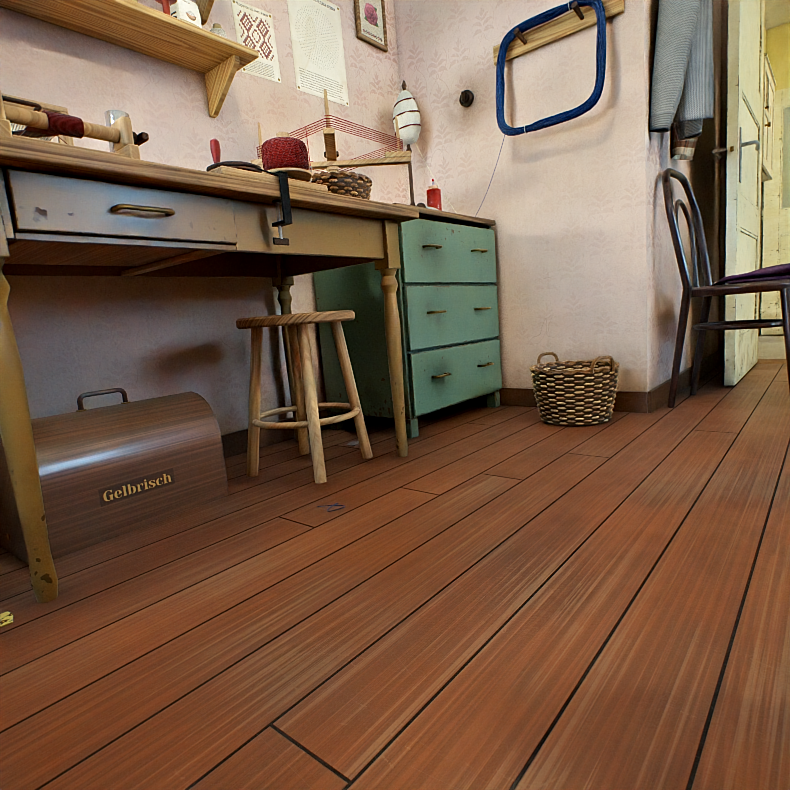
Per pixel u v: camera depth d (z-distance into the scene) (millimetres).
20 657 729
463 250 2016
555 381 1798
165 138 1589
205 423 1322
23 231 839
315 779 496
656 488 1176
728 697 556
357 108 2214
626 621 701
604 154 1904
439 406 1925
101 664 699
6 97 990
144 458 1191
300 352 1355
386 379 1864
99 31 1397
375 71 2292
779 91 4261
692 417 1820
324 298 2002
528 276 2165
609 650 646
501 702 575
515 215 2159
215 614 799
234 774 509
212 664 680
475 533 1015
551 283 2108
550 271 2102
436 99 2308
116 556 1042
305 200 1202
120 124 942
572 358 2102
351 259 1623
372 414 1937
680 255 1883
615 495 1154
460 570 875
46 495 1038
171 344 1624
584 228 1991
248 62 1623
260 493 1365
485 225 2178
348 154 2182
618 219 1909
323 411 2103
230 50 1544
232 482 1483
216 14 1705
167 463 1235
